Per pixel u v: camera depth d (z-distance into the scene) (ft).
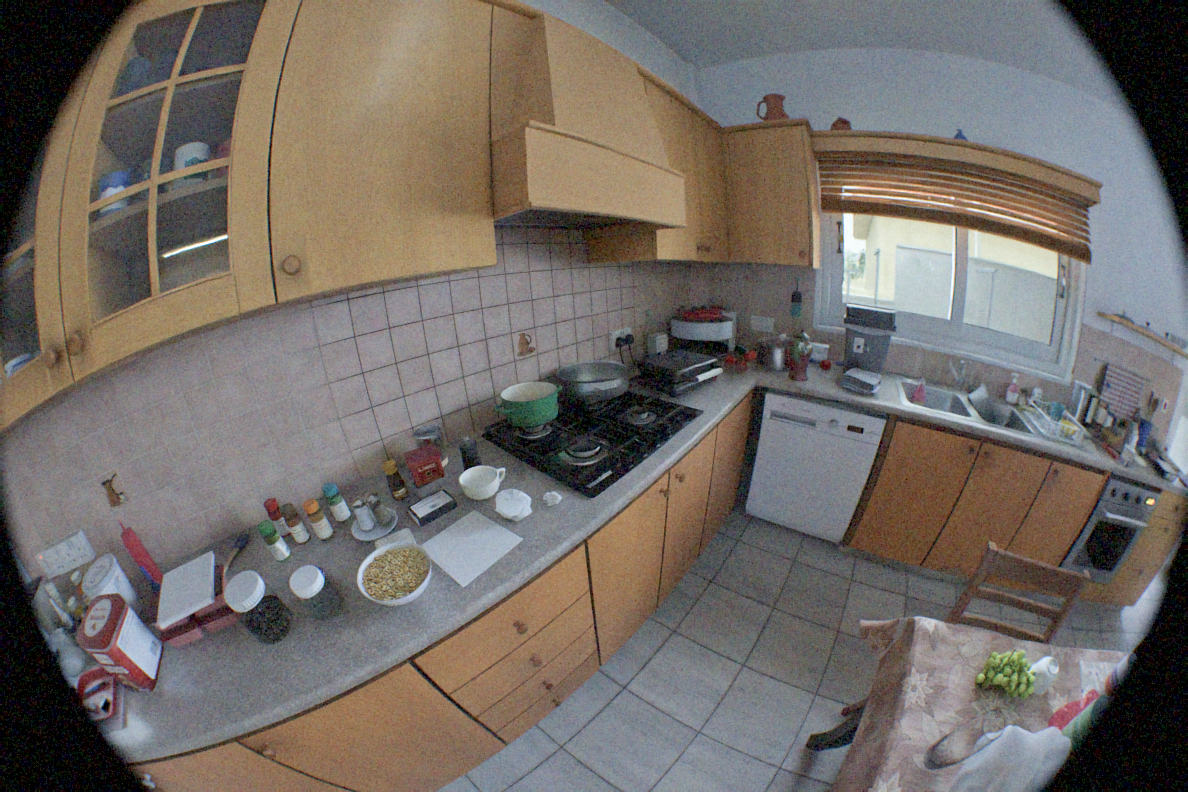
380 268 1.676
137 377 0.948
